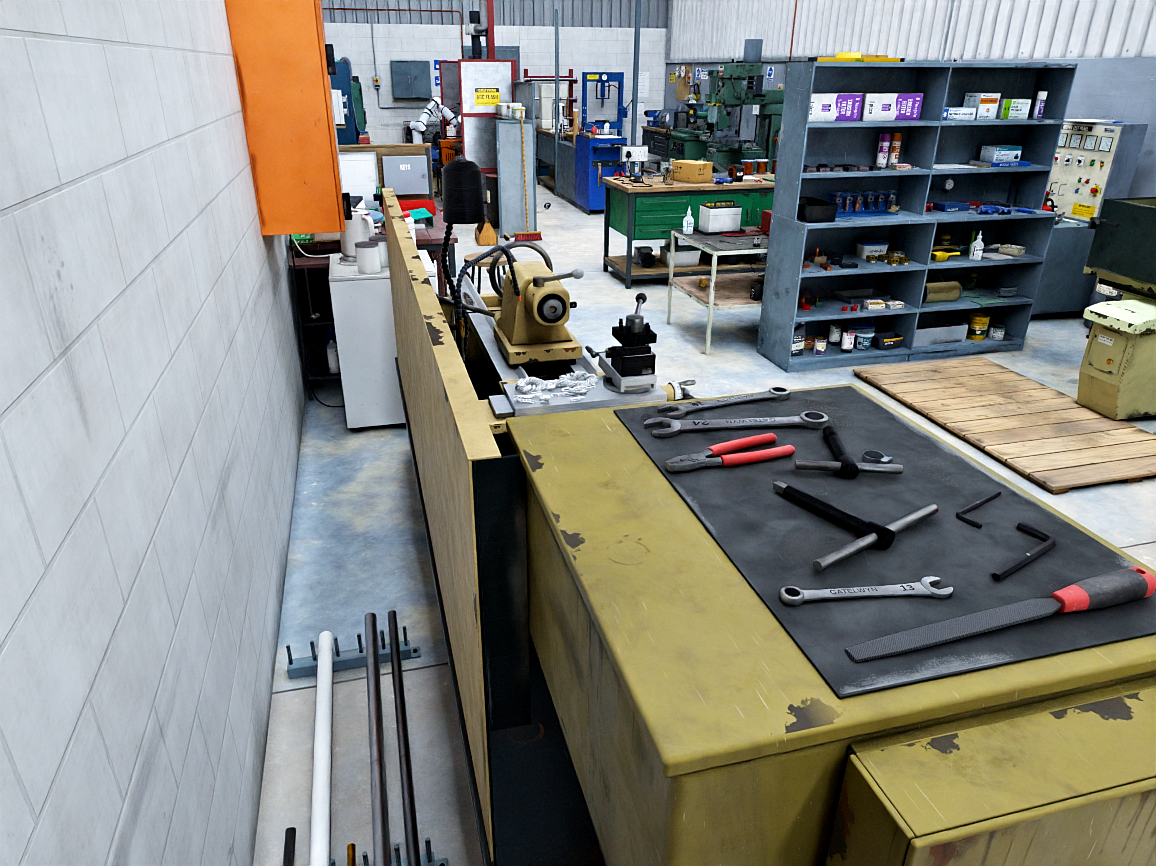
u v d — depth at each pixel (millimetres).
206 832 1537
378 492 3584
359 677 2497
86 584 1077
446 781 2134
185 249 1897
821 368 5076
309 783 2127
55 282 1081
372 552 3140
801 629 713
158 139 1746
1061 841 588
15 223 975
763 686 651
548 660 1067
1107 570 799
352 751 2227
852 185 5050
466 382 1297
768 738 601
